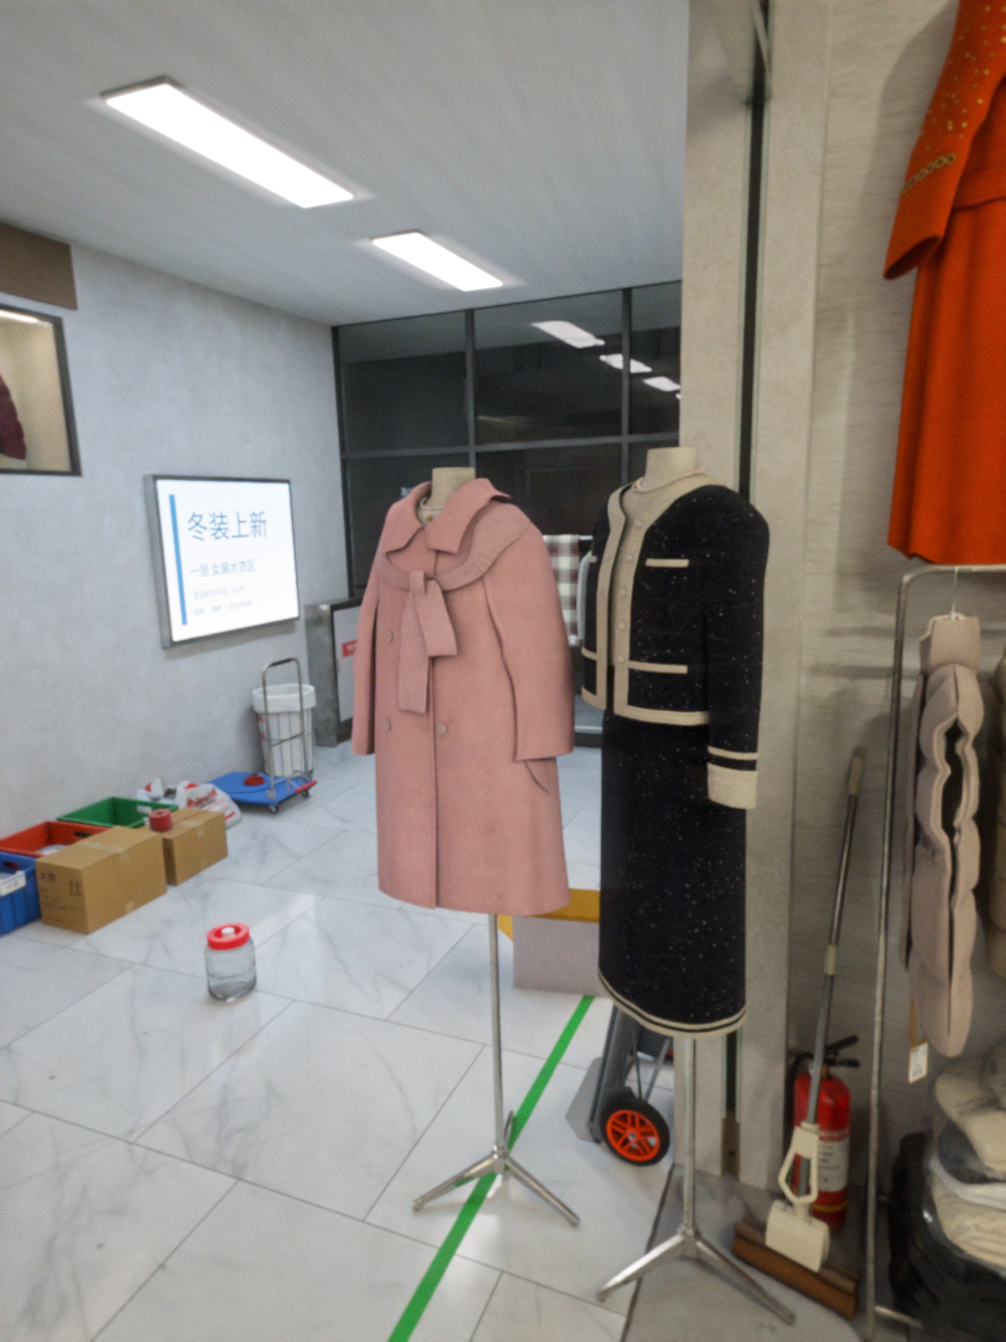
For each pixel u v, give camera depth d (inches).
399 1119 105.56
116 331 196.99
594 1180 95.37
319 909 161.38
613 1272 84.28
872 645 83.47
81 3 101.75
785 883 86.68
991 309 68.53
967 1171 70.60
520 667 78.46
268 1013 128.58
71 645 189.51
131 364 201.19
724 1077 93.16
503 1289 82.83
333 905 162.82
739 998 76.36
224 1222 91.60
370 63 115.50
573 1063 114.94
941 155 67.07
